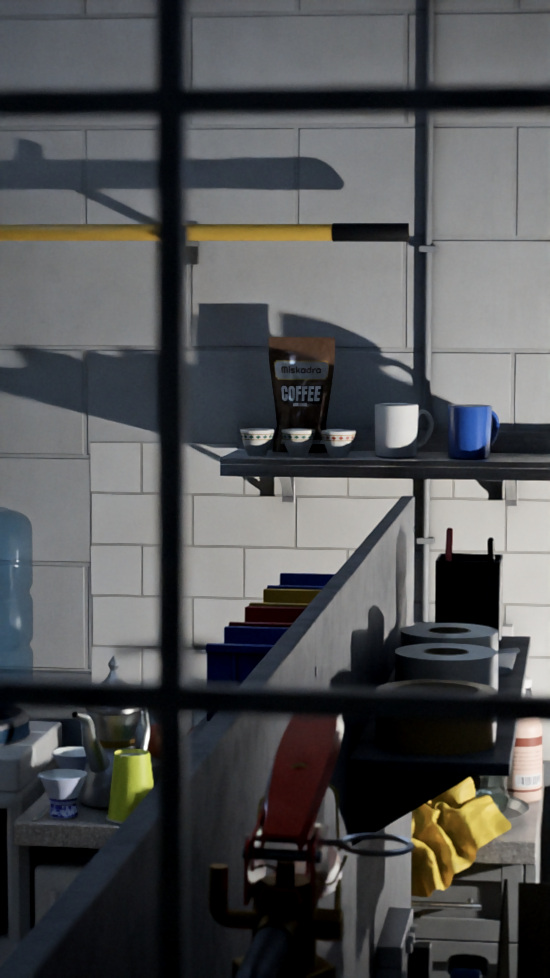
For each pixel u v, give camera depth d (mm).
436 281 4229
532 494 4241
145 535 4353
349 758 1983
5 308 4350
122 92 260
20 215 4328
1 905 4163
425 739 1996
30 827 3796
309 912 920
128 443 4340
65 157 4305
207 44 4247
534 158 4182
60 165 4308
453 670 2134
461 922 3749
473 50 4179
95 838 3781
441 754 1996
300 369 4199
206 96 259
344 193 4237
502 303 4216
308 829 921
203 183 4273
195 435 4321
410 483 4272
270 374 4290
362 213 4236
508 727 2117
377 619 2242
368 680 2159
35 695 269
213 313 4294
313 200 4247
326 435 4096
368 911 2198
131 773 3793
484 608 2553
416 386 4253
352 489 4288
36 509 4379
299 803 931
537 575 4255
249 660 2131
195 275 4292
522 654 2522
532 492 4241
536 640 4267
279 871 924
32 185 4319
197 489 4330
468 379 4238
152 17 4256
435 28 4184
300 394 4193
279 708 265
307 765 961
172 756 267
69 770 3882
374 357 4259
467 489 4258
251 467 4086
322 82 4223
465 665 2136
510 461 4024
